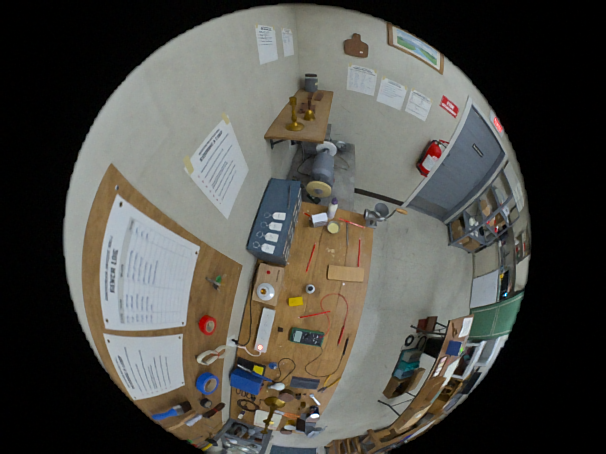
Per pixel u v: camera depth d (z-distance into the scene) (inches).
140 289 6.64
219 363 18.88
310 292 31.21
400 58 10.00
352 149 51.90
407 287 64.50
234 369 27.13
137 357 3.72
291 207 30.68
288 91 27.50
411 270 67.07
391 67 16.03
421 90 18.07
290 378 26.51
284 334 30.59
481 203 36.05
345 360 27.62
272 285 32.53
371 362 53.33
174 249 10.68
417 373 40.60
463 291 57.54
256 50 8.96
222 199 18.81
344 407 42.84
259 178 28.88
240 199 23.74
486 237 48.08
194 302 13.94
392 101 29.14
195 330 13.70
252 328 31.11
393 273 67.43
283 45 12.57
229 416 19.27
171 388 5.74
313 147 47.63
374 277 67.54
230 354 26.33
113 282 3.91
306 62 24.07
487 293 33.46
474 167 29.27
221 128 13.66
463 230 58.10
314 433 13.95
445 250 68.60
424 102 21.93
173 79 3.62
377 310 62.41
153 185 7.93
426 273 65.66
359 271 33.72
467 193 45.54
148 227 7.47
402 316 59.92
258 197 30.74
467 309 51.68
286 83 24.38
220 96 10.57
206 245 15.58
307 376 26.61
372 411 37.46
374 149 52.29
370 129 44.18
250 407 22.02
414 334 55.34
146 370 3.87
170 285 10.26
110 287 3.51
